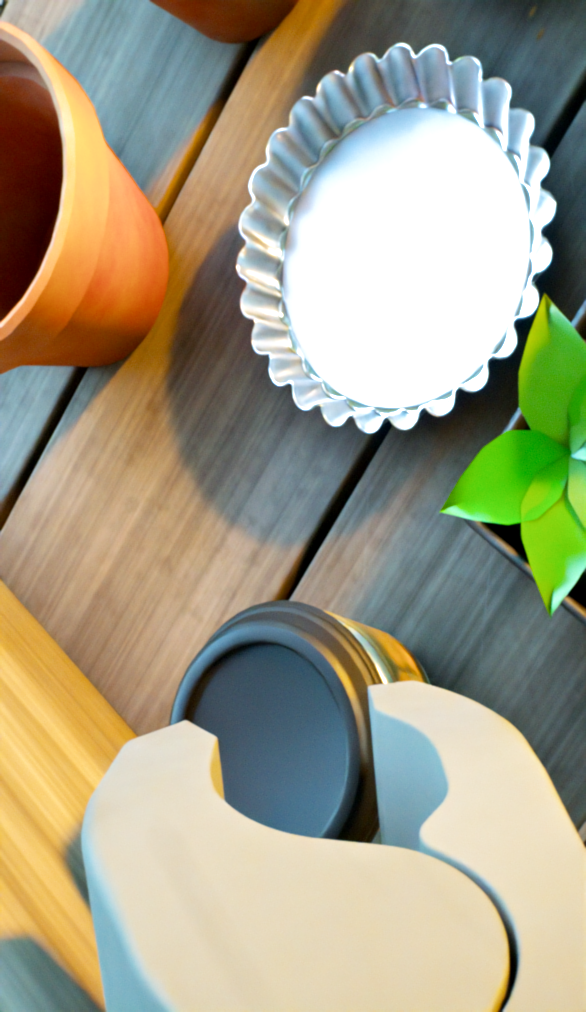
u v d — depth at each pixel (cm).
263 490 37.0
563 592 22.5
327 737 24.2
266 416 37.1
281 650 24.8
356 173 36.2
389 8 36.2
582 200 32.9
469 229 34.3
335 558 35.6
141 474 39.2
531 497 23.1
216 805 16.0
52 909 27.1
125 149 40.6
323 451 36.1
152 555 38.8
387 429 36.3
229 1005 11.7
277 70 38.0
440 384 34.3
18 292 40.2
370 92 35.4
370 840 24.6
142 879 14.3
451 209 34.6
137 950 12.9
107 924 14.1
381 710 19.5
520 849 13.8
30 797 30.6
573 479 23.0
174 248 39.3
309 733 24.4
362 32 36.6
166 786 17.1
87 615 39.8
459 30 35.1
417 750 18.1
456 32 35.1
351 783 23.7
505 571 33.0
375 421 34.3
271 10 36.9
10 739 32.4
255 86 38.3
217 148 38.8
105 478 39.9
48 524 40.9
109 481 39.8
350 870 13.9
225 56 39.0
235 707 25.2
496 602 33.1
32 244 40.8
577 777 31.6
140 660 38.6
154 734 21.0
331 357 36.1
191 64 39.6
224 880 14.0
